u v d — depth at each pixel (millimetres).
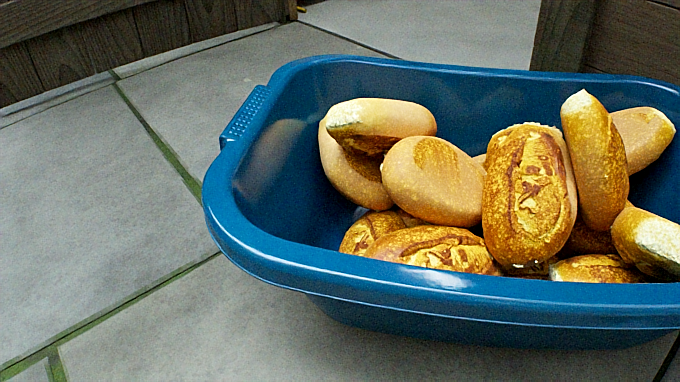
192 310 465
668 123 419
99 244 549
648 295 249
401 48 1010
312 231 495
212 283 494
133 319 457
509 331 343
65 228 577
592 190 350
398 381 390
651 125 424
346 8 1286
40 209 614
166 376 403
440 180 397
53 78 909
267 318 454
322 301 372
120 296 481
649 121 429
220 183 335
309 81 517
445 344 418
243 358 417
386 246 375
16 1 767
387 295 275
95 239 557
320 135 501
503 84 512
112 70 1042
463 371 393
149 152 717
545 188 363
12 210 615
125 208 605
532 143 385
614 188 343
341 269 281
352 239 461
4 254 540
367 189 456
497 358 401
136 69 1018
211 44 1108
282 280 289
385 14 1223
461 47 1005
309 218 494
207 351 424
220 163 355
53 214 603
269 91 453
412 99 542
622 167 342
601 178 341
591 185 348
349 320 399
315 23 1185
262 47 1063
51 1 808
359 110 402
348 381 394
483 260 385
